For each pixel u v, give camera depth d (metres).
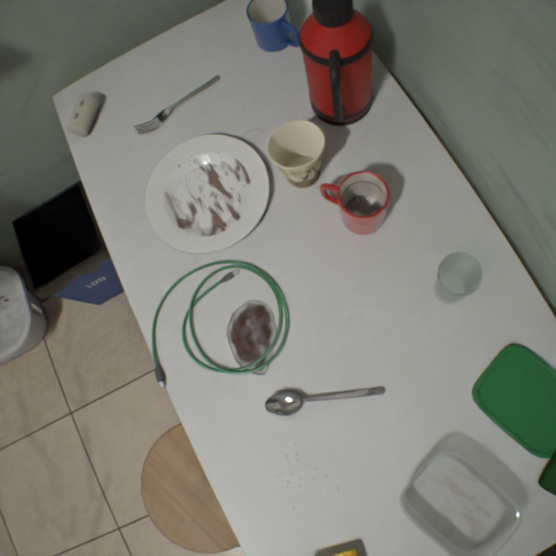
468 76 0.711
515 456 0.747
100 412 1.611
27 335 1.500
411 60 0.866
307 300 0.853
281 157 0.878
